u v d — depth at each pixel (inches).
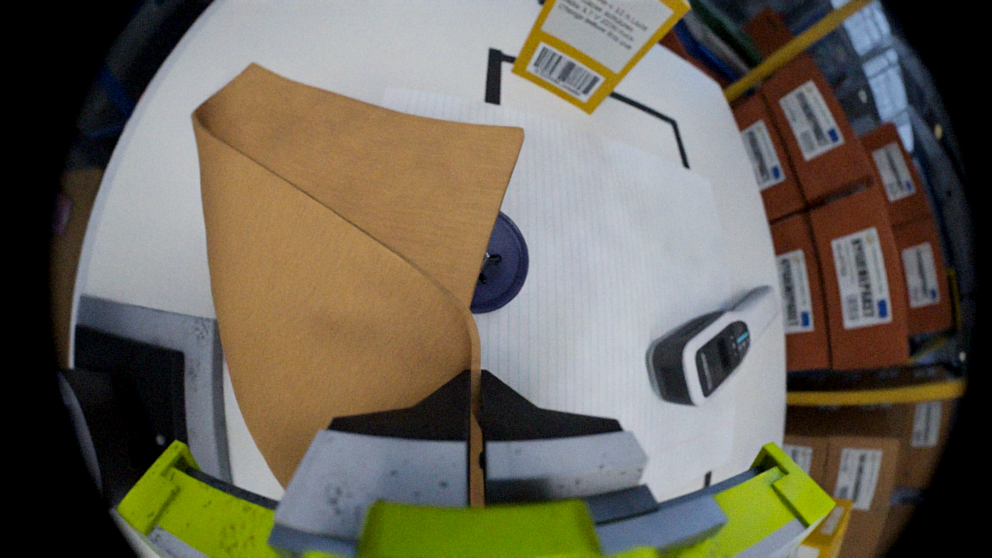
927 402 11.89
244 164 4.51
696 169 14.79
